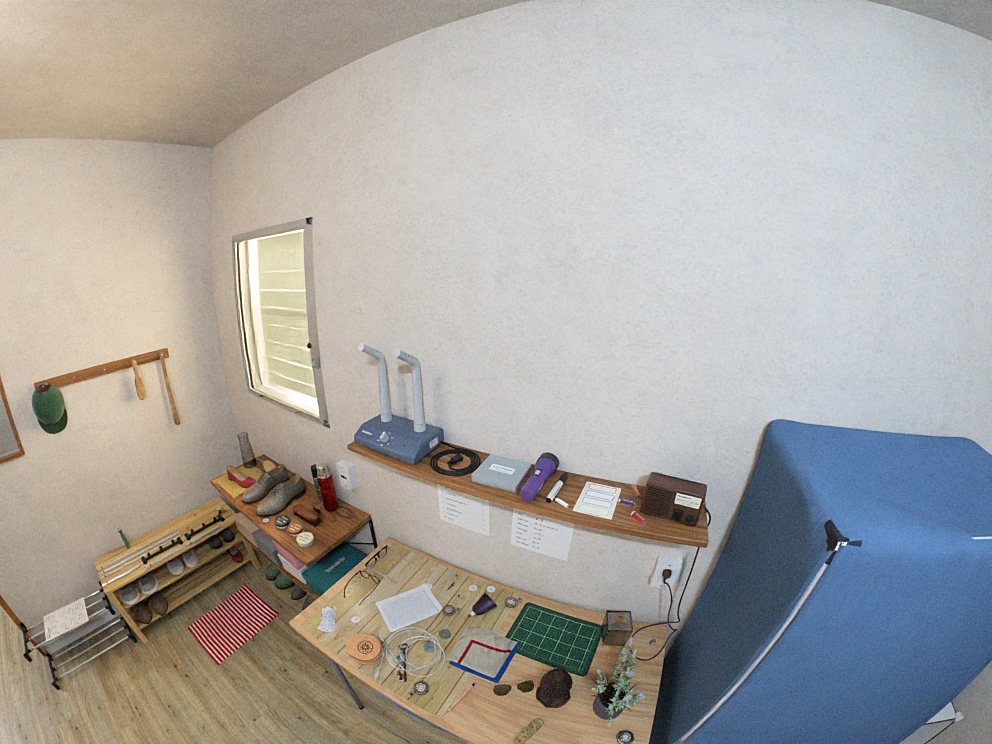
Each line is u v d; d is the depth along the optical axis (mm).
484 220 963
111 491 1216
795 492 491
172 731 636
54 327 952
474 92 887
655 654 829
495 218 948
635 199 781
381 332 1211
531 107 833
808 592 347
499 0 748
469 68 875
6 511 629
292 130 1246
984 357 389
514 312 981
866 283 557
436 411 1174
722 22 560
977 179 324
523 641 937
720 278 731
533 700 723
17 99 404
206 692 905
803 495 456
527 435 1043
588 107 772
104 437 1212
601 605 1056
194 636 1176
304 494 1574
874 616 282
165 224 1461
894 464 469
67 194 908
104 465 1196
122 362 1311
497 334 1018
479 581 1209
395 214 1088
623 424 908
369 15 776
